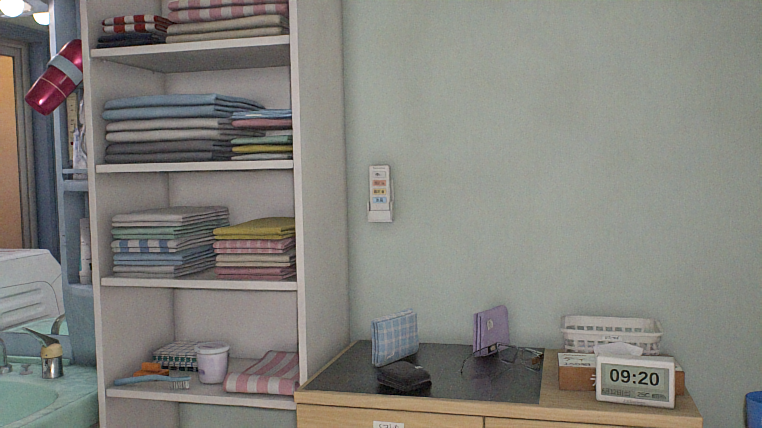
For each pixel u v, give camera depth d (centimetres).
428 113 185.4
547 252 180.0
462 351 179.7
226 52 168.6
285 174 196.0
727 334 170.4
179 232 173.7
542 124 178.2
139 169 170.1
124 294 184.4
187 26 166.9
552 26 176.1
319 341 170.1
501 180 181.7
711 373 171.9
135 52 168.3
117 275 176.9
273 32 160.6
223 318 203.8
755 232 167.4
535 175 179.5
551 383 152.3
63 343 209.5
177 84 202.6
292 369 181.7
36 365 209.4
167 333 204.2
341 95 187.9
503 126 180.7
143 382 181.2
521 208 180.9
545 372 160.4
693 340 172.4
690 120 169.4
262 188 198.0
